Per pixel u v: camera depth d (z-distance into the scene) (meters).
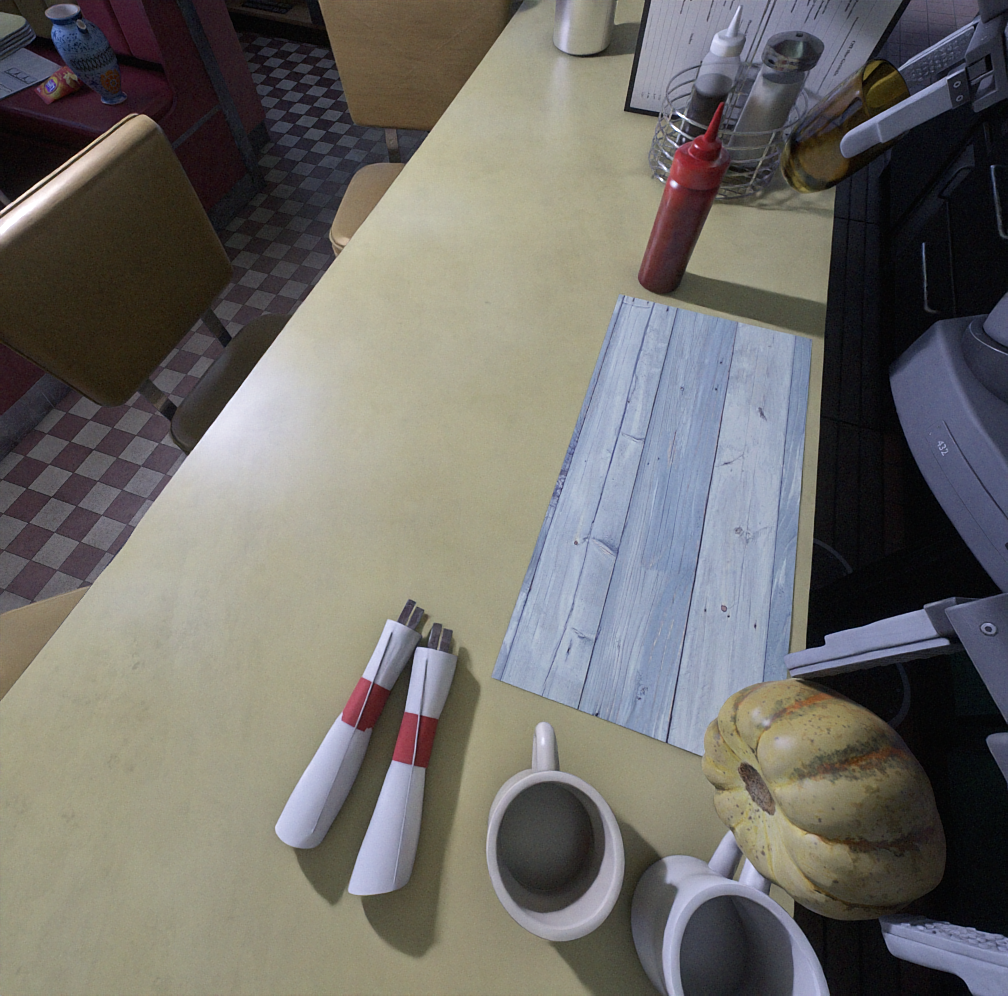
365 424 0.573
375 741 0.421
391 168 1.298
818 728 0.209
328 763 0.393
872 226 2.192
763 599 0.473
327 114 2.677
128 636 0.464
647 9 0.748
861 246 2.133
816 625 1.145
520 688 0.439
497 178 0.794
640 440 0.558
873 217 2.220
